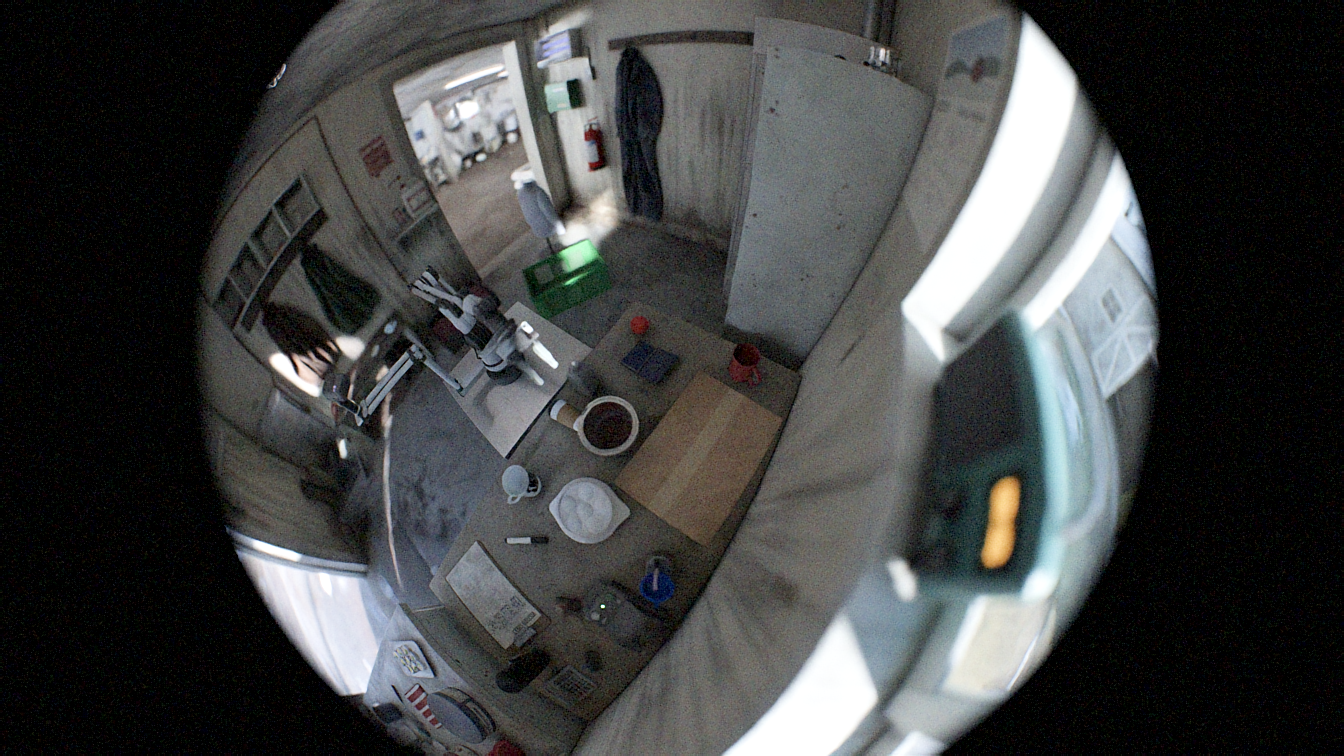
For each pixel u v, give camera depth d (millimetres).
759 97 803
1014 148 68
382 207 1047
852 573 142
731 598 335
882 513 159
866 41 389
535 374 596
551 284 2153
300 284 589
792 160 474
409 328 1614
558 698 268
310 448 744
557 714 228
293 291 540
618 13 932
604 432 744
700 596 489
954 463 132
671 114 1549
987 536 65
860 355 399
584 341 1836
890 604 111
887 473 181
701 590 518
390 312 1443
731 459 702
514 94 1553
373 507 1007
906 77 336
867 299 464
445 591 419
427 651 196
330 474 822
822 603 150
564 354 965
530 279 2012
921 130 263
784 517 374
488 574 485
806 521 294
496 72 3284
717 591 418
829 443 369
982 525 75
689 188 2015
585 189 2546
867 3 274
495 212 3069
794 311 800
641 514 627
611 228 2595
